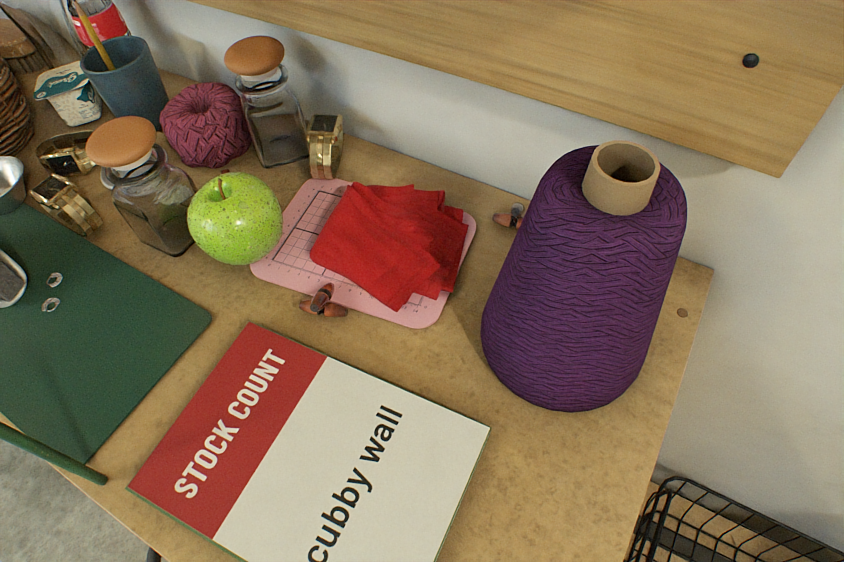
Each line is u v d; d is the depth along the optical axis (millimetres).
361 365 404
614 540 327
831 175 334
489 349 386
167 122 498
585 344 312
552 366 336
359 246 438
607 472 352
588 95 352
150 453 357
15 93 543
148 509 347
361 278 427
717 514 665
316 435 361
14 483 1188
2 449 1236
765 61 279
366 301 434
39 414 385
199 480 346
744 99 300
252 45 455
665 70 312
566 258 273
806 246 383
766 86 288
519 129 443
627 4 295
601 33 315
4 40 626
